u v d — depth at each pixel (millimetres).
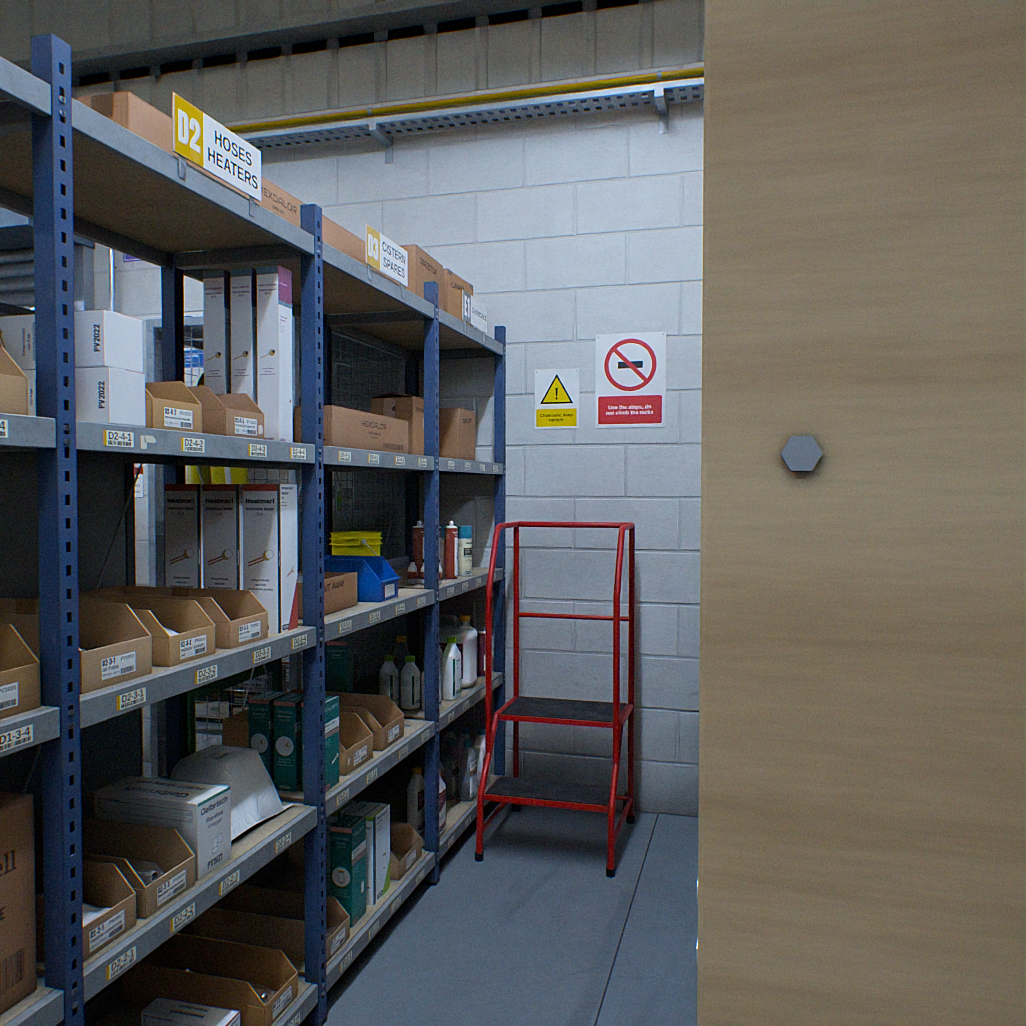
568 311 3750
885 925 262
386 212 3962
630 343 3679
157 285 4297
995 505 250
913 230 254
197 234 2111
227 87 4324
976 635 253
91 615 1668
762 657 269
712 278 270
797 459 262
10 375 1319
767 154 264
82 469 2049
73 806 1415
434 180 3896
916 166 253
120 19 4478
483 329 3496
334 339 3286
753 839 271
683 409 3632
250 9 4278
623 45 3799
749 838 271
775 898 270
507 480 3844
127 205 1895
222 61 4327
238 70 4317
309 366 2180
